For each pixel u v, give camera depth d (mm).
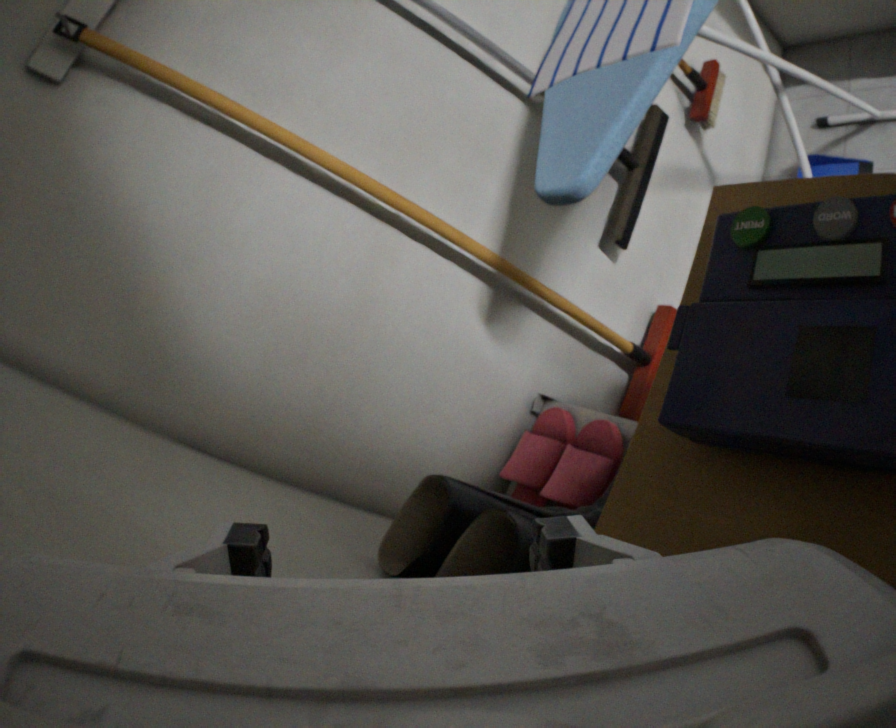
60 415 615
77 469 481
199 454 817
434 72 967
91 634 84
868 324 238
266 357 886
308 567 554
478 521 574
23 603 88
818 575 102
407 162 963
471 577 118
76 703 68
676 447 367
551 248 1121
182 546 447
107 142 729
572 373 1176
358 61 900
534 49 1061
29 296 699
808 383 257
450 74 982
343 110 899
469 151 1016
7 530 294
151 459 657
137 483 543
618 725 73
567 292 1149
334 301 929
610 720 75
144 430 783
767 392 277
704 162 1333
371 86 916
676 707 76
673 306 1199
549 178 677
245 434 880
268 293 877
